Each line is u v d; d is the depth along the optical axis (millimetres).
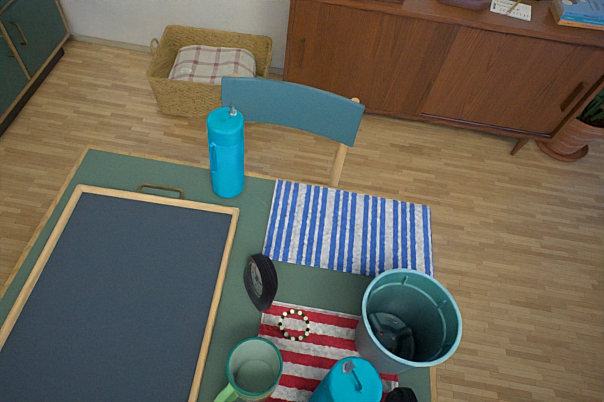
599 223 1942
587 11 1545
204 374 753
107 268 847
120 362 747
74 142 1951
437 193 1962
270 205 976
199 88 1927
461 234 1841
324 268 895
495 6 1612
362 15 1612
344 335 811
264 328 806
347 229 952
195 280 848
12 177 1810
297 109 1156
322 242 927
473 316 1625
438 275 1715
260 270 769
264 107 1167
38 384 717
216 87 1912
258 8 2060
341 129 1156
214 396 734
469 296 1673
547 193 2021
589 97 1753
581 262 1811
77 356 747
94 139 1971
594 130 1957
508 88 1803
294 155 2021
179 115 2108
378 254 921
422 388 771
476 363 1522
